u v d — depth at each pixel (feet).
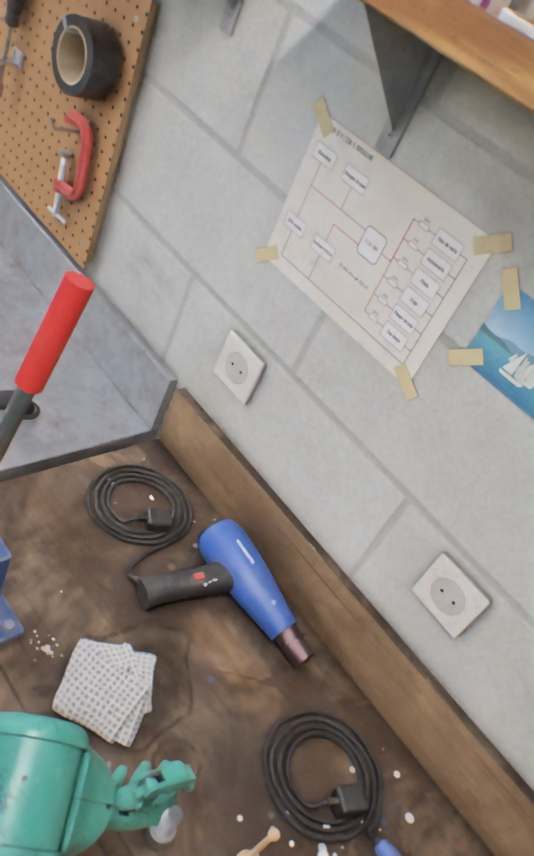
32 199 4.590
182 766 2.078
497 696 2.995
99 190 4.063
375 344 3.039
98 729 2.800
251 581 3.461
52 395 4.141
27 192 4.614
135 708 2.870
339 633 3.496
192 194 3.637
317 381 3.319
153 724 2.965
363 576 3.383
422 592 3.117
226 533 3.553
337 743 3.217
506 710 2.979
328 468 3.390
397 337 2.954
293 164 3.141
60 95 4.127
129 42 3.612
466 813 3.176
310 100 3.004
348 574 3.449
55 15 3.994
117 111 3.797
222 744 3.016
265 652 3.431
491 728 3.053
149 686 2.937
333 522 3.444
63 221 4.282
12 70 4.424
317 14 2.890
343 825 2.964
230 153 3.391
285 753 3.096
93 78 3.608
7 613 3.028
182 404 3.979
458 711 3.114
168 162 3.712
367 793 3.087
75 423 4.049
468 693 3.098
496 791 3.033
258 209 3.344
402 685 3.279
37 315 4.619
